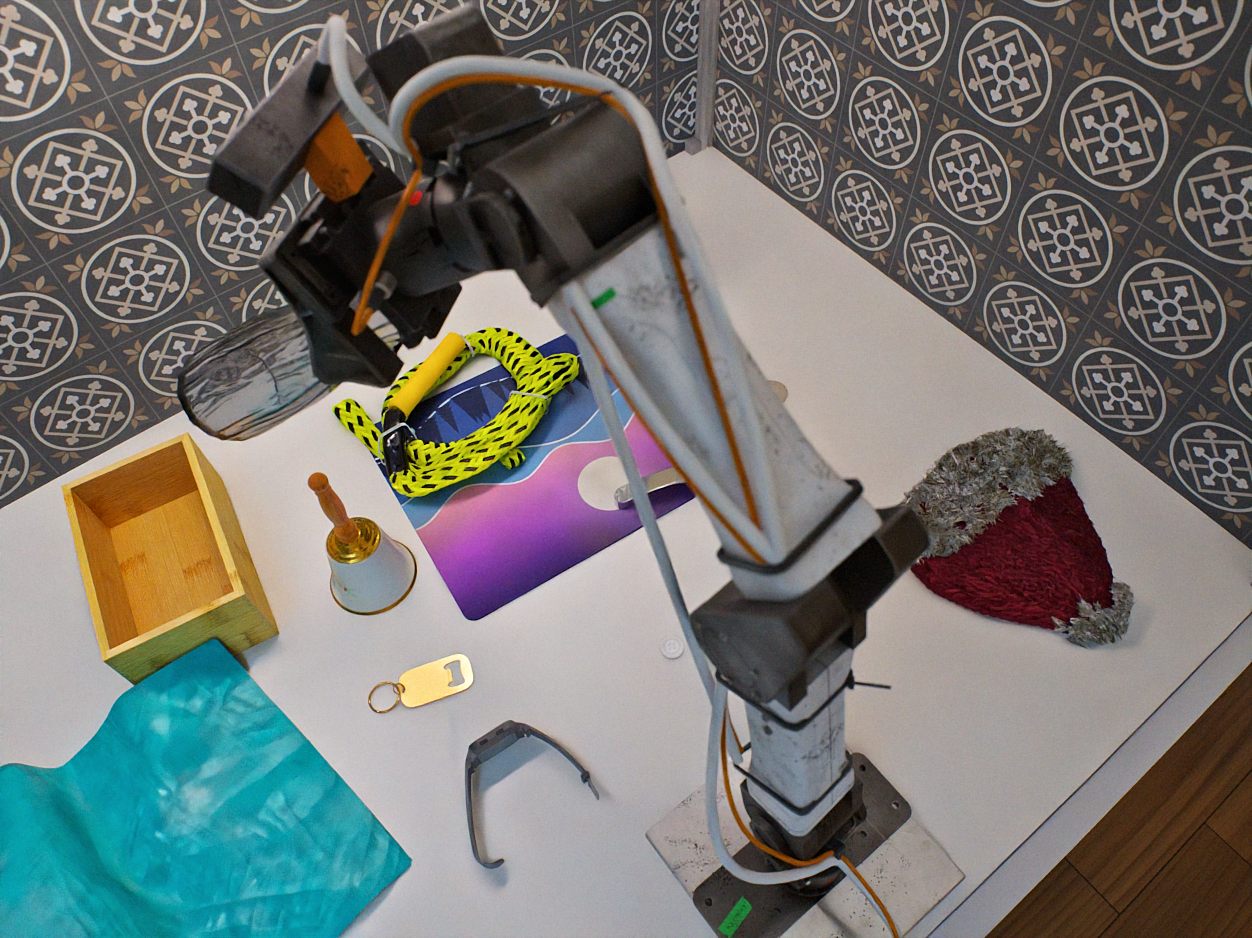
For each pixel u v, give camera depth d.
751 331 1.140
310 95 0.472
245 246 1.001
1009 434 0.988
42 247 0.862
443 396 1.091
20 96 0.765
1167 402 0.936
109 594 0.891
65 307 0.917
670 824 0.797
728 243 1.232
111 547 0.968
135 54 0.801
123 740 0.843
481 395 1.090
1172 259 0.846
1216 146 0.757
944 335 1.124
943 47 0.931
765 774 0.635
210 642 0.871
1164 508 0.975
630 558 0.961
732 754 0.634
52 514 1.017
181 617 0.837
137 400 1.046
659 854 0.788
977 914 0.763
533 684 0.886
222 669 0.888
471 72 0.404
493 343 1.103
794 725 0.532
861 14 0.994
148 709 0.849
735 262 1.210
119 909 0.728
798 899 0.751
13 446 0.982
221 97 0.876
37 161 0.808
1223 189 0.771
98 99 0.806
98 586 0.871
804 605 0.406
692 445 0.419
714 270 1.203
